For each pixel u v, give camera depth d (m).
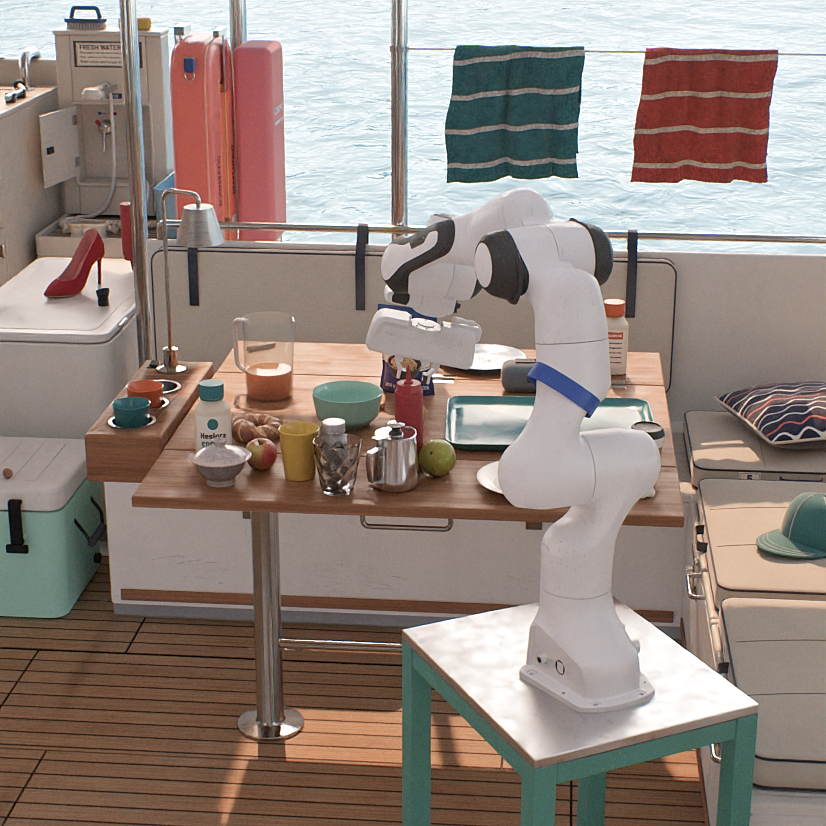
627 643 2.554
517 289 2.508
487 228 2.644
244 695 3.853
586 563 2.530
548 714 2.497
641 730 2.454
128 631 4.160
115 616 4.239
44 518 4.103
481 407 3.495
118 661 4.008
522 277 2.497
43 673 3.949
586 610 2.554
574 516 2.571
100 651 4.057
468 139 4.306
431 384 3.578
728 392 4.243
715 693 2.561
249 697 3.844
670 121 4.252
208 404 3.120
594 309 2.471
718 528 3.607
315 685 3.900
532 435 2.484
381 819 3.369
